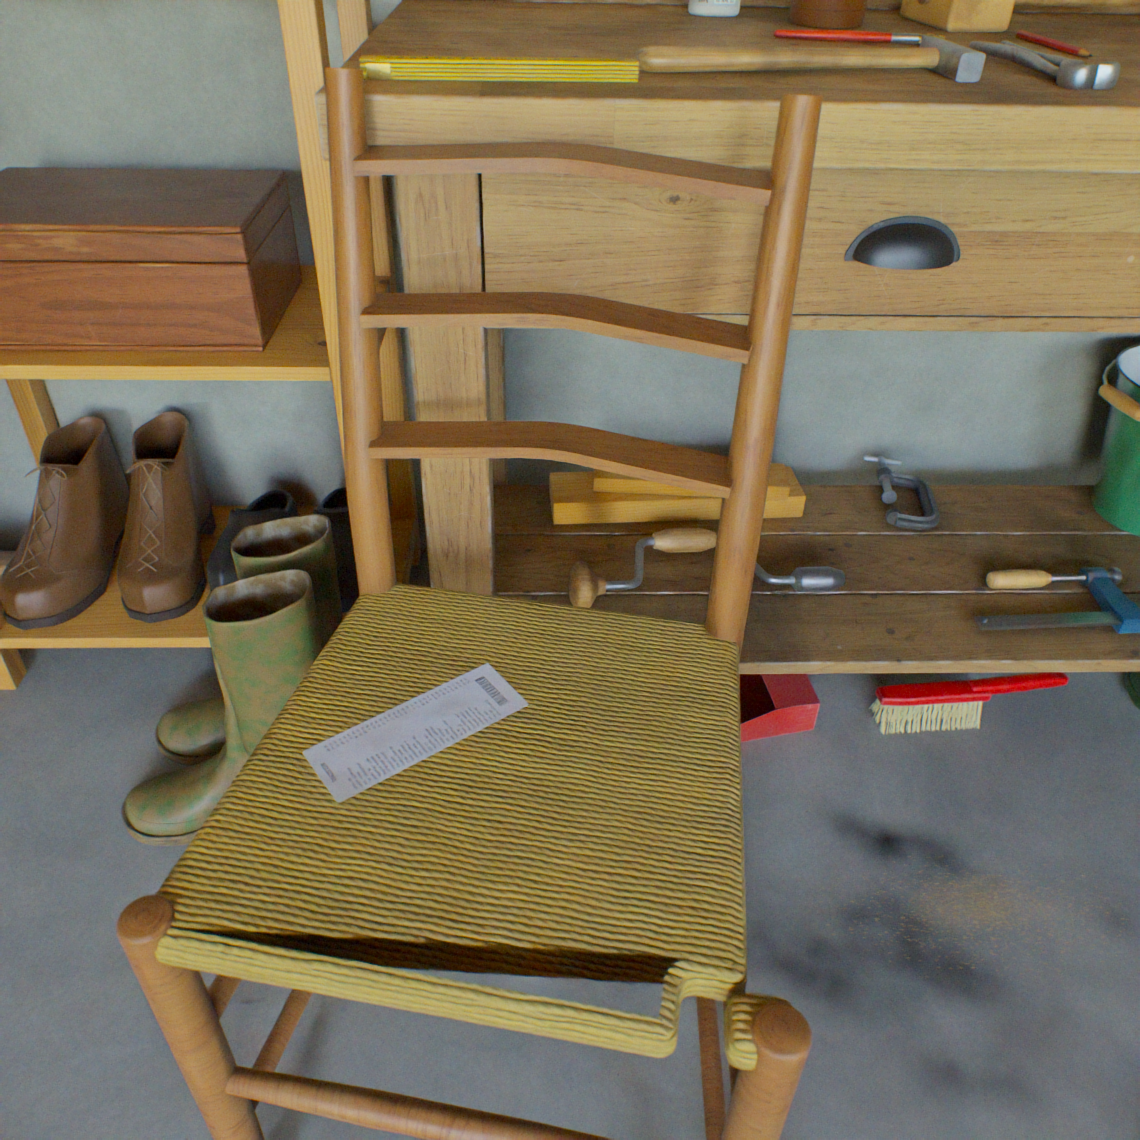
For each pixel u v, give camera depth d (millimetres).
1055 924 1134
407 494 1590
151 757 1312
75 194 1141
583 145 720
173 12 1202
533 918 623
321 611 1177
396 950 639
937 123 745
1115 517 1440
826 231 833
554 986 1058
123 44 1221
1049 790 1299
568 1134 703
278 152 1305
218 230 1058
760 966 1083
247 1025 1016
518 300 763
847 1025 1030
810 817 1253
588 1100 962
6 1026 1010
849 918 1134
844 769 1321
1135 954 1105
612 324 729
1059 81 800
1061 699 1442
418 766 724
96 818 1228
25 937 1092
